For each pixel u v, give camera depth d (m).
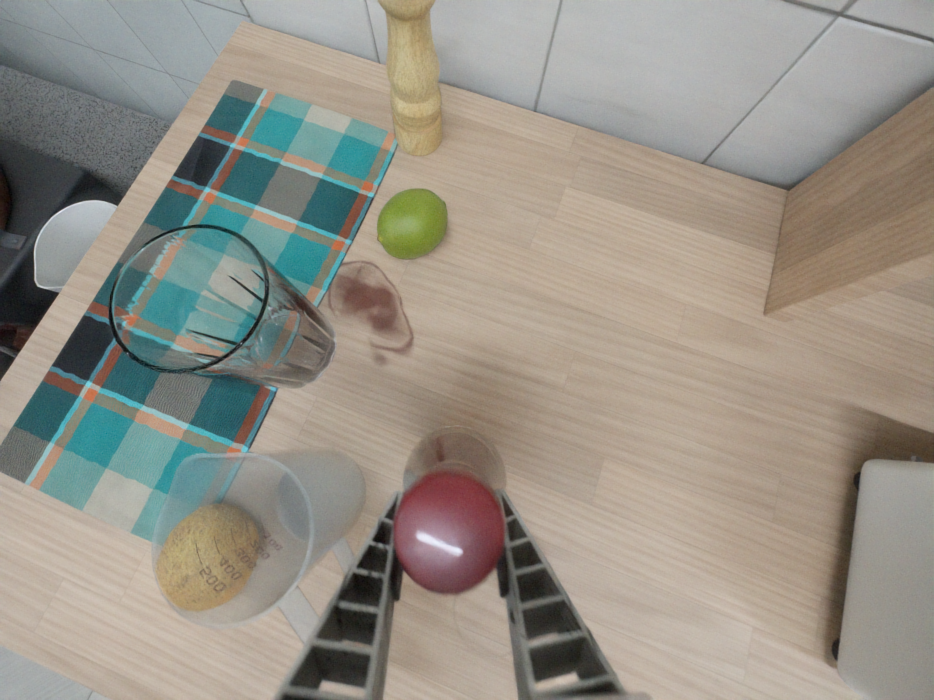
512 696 0.282
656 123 0.390
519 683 0.091
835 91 0.308
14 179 0.573
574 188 0.383
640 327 0.349
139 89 0.692
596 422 0.329
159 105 0.720
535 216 0.376
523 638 0.090
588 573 0.301
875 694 0.248
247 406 0.331
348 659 0.089
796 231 0.348
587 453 0.323
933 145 0.249
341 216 0.375
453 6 0.355
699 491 0.316
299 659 0.085
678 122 0.381
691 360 0.342
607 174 0.387
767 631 0.292
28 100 0.723
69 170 0.577
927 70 0.275
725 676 0.285
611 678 0.082
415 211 0.308
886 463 0.291
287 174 0.386
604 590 0.298
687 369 0.340
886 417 0.330
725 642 0.290
